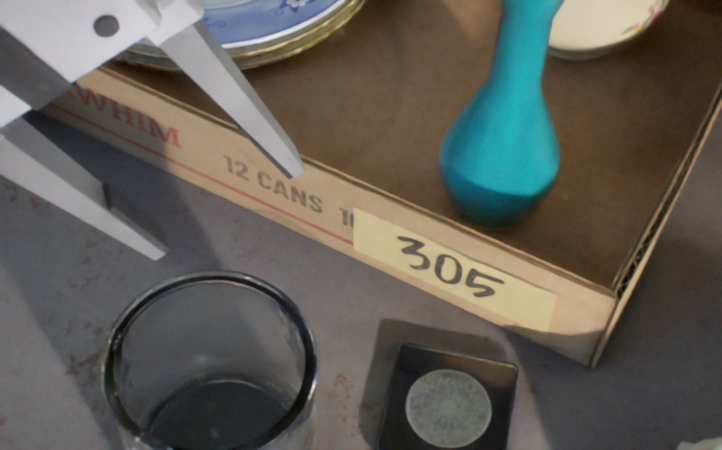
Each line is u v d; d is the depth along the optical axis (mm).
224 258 618
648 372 591
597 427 576
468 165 587
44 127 657
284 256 619
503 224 614
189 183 641
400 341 596
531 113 565
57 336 593
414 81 675
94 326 596
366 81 674
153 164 643
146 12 304
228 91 358
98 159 647
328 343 595
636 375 590
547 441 571
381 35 692
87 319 598
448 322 602
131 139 633
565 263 617
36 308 600
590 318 557
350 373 587
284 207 611
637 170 648
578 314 559
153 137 620
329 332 598
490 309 589
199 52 342
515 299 571
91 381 581
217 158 605
